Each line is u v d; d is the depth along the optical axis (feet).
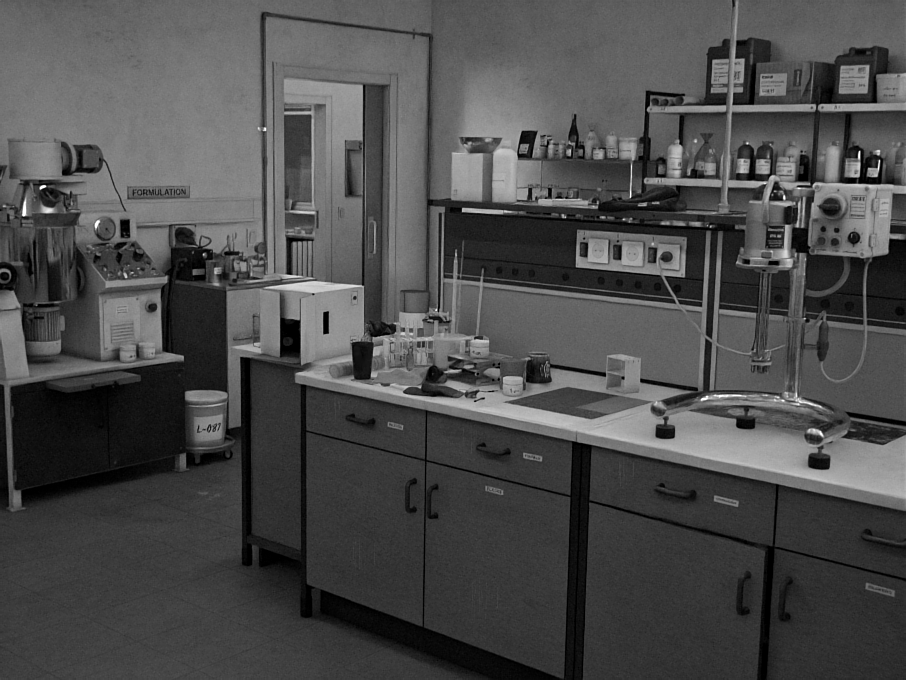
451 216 14.907
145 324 19.723
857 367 10.855
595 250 13.485
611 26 24.939
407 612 12.826
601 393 12.685
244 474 15.448
